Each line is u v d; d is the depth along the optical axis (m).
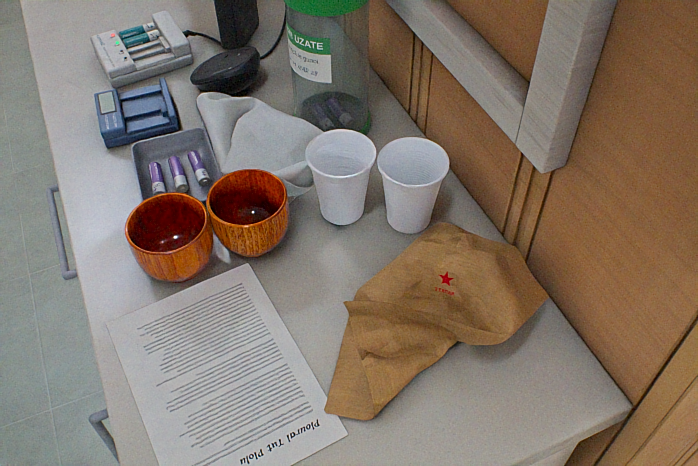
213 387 0.591
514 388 0.587
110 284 0.667
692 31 0.395
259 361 0.608
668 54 0.418
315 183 0.683
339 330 0.629
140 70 0.871
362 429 0.565
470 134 0.701
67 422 1.422
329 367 0.604
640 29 0.434
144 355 0.613
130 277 0.672
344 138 0.692
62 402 1.452
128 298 0.656
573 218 0.574
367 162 0.690
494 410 0.574
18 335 1.565
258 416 0.573
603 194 0.525
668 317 0.499
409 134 0.806
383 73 0.869
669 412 0.528
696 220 0.441
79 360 1.520
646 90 0.446
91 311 0.646
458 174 0.758
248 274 0.672
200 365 0.606
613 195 0.514
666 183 0.457
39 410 1.440
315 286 0.662
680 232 0.459
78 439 1.397
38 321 1.589
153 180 0.737
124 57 0.865
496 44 0.599
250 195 0.703
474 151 0.704
